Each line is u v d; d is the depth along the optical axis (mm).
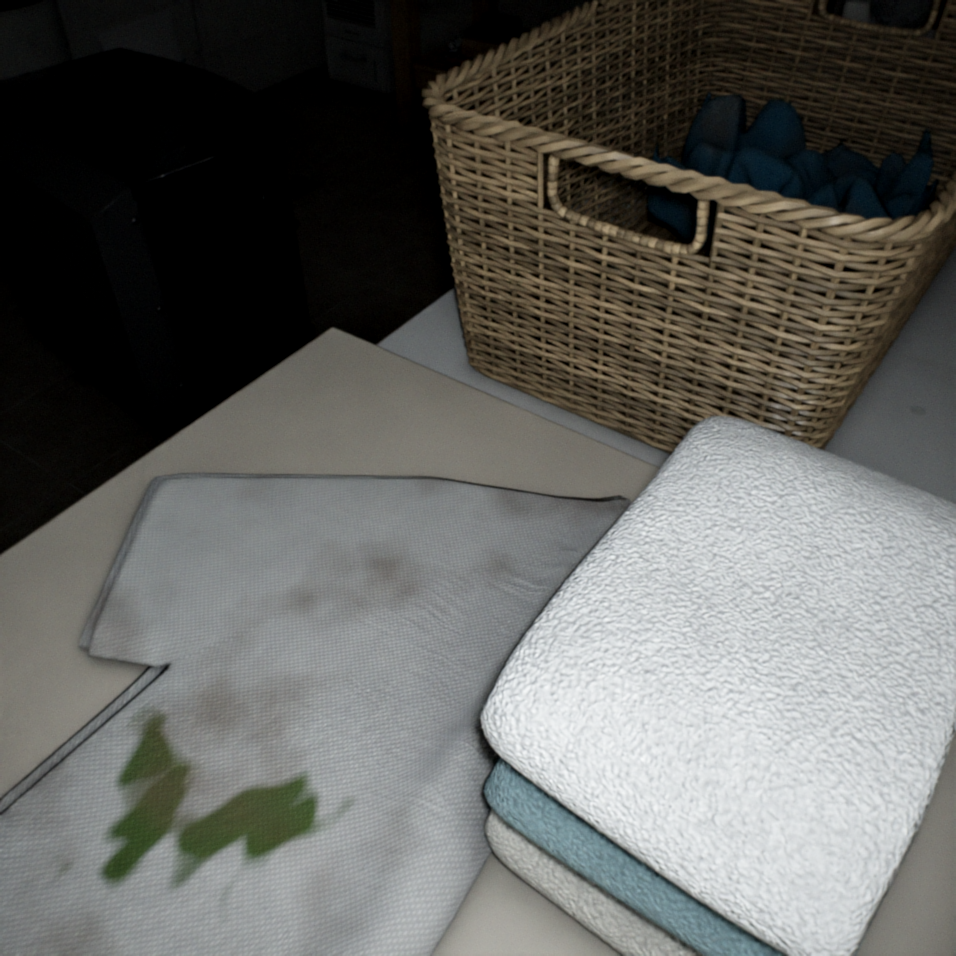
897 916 431
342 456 670
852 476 436
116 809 460
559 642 370
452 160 672
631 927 405
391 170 3077
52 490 1940
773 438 457
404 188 2978
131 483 649
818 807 322
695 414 774
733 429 458
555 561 581
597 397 750
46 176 1574
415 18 3059
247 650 531
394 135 3287
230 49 3404
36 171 1590
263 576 573
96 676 530
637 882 364
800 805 323
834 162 951
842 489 422
